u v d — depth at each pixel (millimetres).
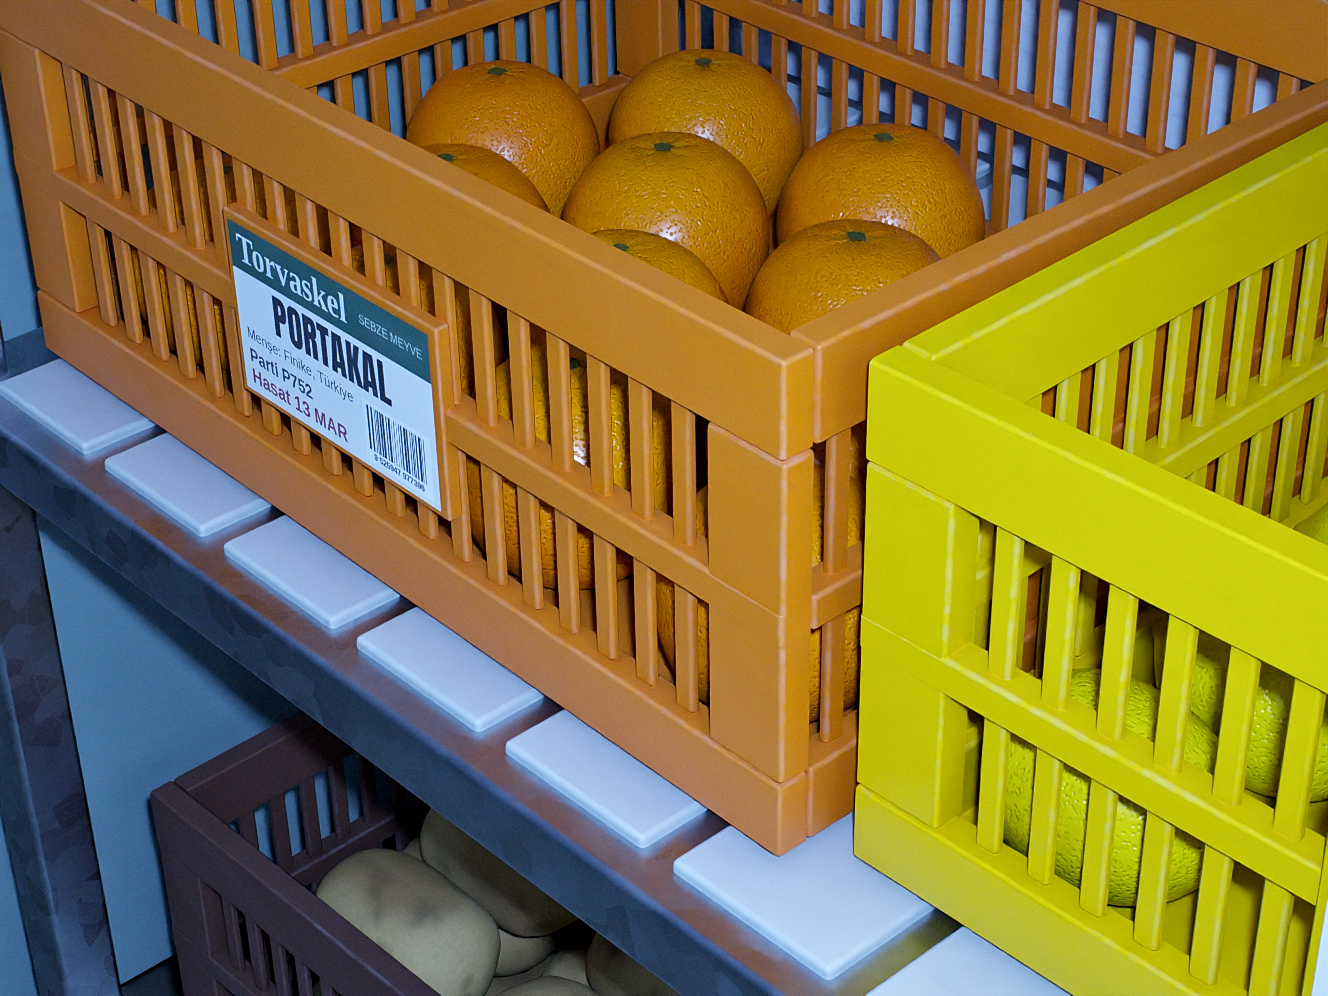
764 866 717
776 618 668
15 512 993
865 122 1007
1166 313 695
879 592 659
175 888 1108
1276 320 749
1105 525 587
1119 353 734
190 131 811
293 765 1126
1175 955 641
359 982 1004
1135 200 701
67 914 1097
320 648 814
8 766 1055
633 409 689
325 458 835
